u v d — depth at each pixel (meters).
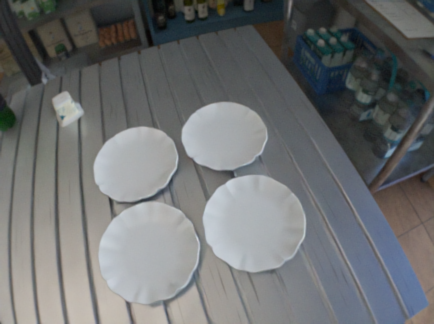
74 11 1.482
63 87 0.674
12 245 0.443
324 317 0.371
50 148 0.564
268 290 0.399
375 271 0.401
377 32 0.759
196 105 0.609
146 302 0.379
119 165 0.523
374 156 1.179
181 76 0.665
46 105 0.641
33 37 1.703
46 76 1.115
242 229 0.446
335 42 1.322
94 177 0.496
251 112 0.568
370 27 0.780
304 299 0.388
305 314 0.376
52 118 0.614
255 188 0.482
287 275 0.409
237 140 0.543
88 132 0.582
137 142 0.550
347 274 0.403
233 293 0.399
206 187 0.512
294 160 0.522
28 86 1.057
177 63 0.694
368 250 0.421
